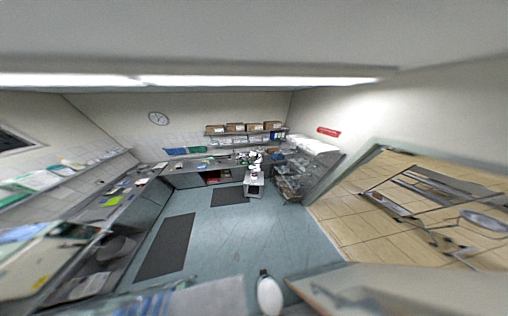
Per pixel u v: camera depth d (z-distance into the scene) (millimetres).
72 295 1009
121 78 491
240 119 2042
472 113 527
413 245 1505
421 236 1601
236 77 515
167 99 1608
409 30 280
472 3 204
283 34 284
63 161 1241
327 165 1413
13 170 1006
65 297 1046
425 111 651
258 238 1623
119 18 219
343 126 1133
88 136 1578
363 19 238
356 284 719
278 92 1802
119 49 340
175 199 2322
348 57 448
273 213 1982
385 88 795
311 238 1608
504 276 488
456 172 2949
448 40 334
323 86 1280
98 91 1305
